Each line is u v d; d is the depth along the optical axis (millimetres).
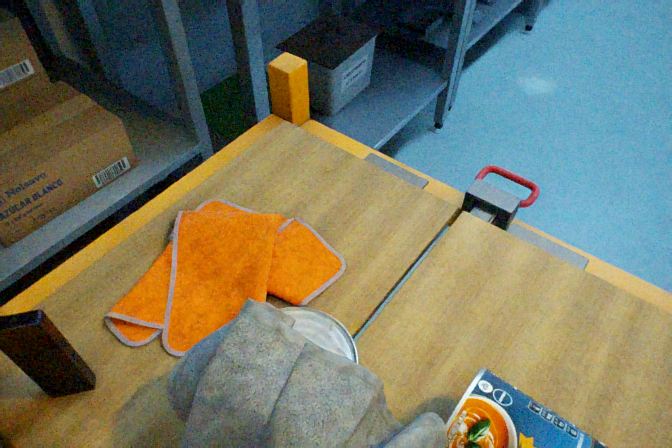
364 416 362
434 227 581
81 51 1327
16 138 858
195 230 548
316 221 586
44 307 511
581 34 2428
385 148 1895
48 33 1181
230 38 1722
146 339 485
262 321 342
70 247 1243
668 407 447
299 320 377
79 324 498
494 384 375
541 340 488
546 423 354
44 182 840
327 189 620
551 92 2126
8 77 941
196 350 382
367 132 1610
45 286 551
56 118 894
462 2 1589
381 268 543
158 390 456
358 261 549
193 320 495
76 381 439
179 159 994
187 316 498
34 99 930
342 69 1561
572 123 1992
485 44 2372
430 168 1825
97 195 926
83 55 1336
